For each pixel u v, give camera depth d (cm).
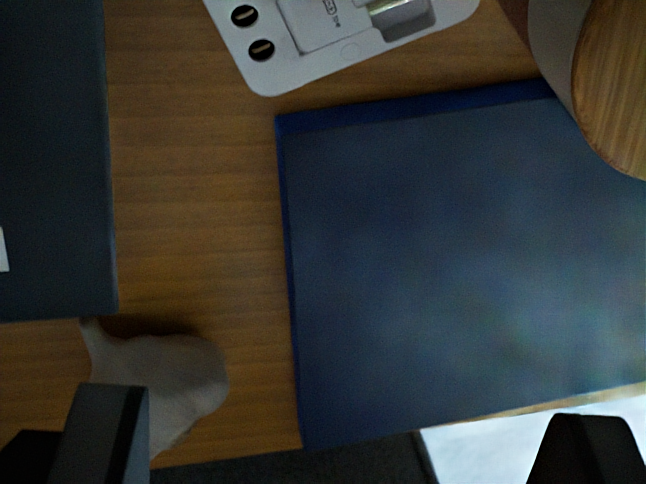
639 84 20.7
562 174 36.1
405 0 26.0
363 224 35.4
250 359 41.9
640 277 42.2
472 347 42.9
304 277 36.8
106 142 28.9
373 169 33.6
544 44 22.0
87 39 26.1
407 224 36.0
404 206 35.3
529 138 34.3
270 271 38.1
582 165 36.0
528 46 24.1
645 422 208.4
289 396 44.6
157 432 36.0
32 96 27.0
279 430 46.5
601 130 21.5
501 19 31.8
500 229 37.5
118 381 35.4
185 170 33.3
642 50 20.0
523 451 204.2
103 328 38.2
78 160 29.1
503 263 39.1
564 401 51.1
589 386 48.0
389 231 36.1
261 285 38.6
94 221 31.0
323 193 33.8
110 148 31.8
